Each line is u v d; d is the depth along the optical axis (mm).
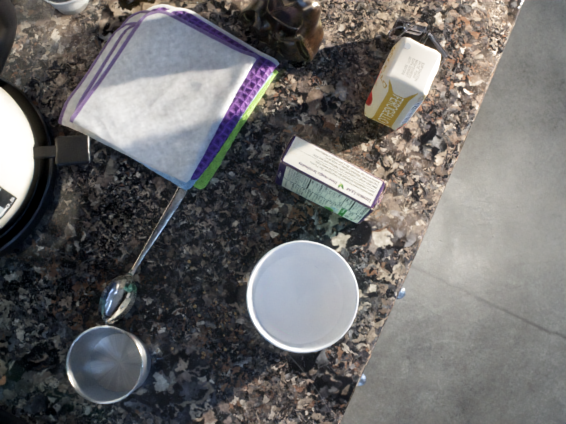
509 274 1585
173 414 622
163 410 622
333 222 659
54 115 659
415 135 678
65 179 650
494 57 698
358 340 643
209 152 637
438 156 677
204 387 627
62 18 675
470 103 688
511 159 1630
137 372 623
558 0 1708
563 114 1658
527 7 1698
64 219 643
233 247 650
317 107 677
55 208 645
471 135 1633
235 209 655
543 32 1690
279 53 676
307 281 643
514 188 1619
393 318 1552
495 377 1545
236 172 661
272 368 634
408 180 671
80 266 638
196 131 635
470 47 698
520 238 1601
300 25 627
